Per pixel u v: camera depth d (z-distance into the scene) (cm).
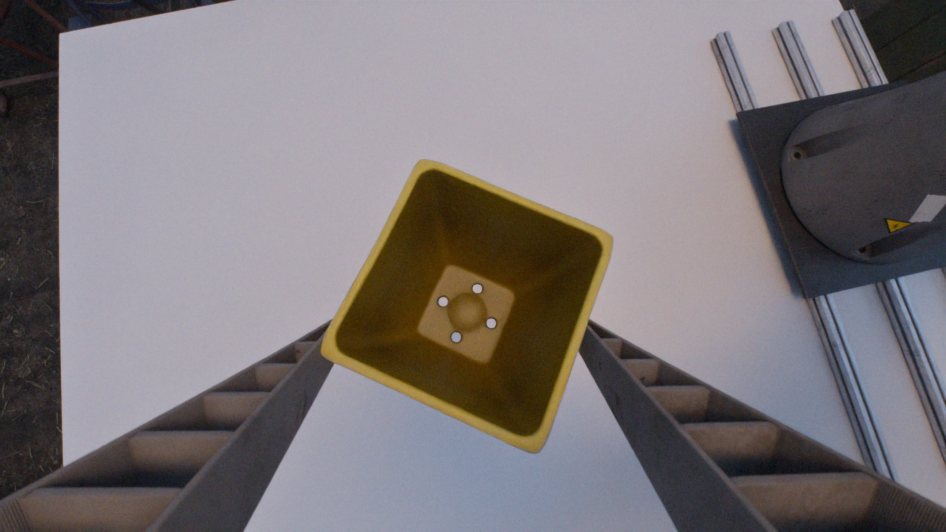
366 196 53.1
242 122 55.1
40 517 6.5
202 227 52.1
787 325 50.2
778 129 52.7
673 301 50.7
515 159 54.3
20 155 133.8
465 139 54.8
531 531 45.4
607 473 46.7
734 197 53.5
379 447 47.0
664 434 8.6
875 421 46.1
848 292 51.1
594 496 46.2
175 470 8.2
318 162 54.0
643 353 11.9
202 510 6.8
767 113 53.1
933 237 42.3
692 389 9.8
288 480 46.2
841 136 45.9
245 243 51.7
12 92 138.5
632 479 46.6
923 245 44.1
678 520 8.1
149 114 55.3
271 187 53.3
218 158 54.0
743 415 9.0
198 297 50.3
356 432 47.3
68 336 49.2
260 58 57.1
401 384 12.5
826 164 46.1
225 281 50.8
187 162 53.9
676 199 53.4
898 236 44.9
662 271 51.5
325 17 58.5
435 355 19.7
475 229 18.7
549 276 19.4
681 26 58.7
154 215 52.4
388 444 47.1
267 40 57.7
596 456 47.0
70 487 7.0
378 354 15.6
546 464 46.8
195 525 6.6
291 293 50.5
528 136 55.0
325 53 57.3
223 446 7.6
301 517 45.5
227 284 50.7
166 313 49.9
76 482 7.1
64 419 47.3
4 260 126.4
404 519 45.5
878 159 41.2
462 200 16.3
